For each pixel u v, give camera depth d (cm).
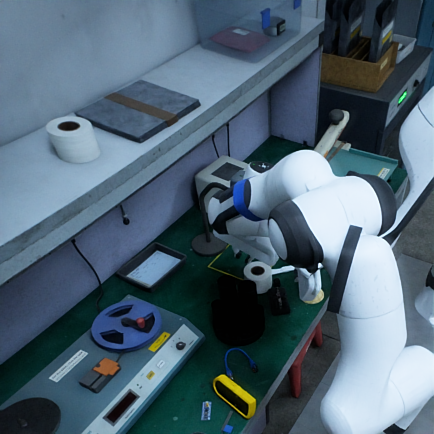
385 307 68.2
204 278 151.0
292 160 74.9
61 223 98.4
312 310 142.6
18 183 102.2
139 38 137.8
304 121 203.2
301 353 202.9
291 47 159.9
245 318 139.0
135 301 130.1
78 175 105.4
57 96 120.9
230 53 154.1
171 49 150.0
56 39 116.7
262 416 128.7
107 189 106.2
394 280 68.0
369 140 203.1
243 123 190.8
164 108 124.8
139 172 113.5
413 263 156.8
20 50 110.4
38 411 108.2
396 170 197.8
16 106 113.0
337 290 68.3
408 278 151.8
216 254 158.5
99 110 122.1
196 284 149.0
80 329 135.2
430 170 96.6
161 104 126.1
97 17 124.5
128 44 135.0
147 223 157.6
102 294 144.1
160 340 123.6
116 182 107.8
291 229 67.4
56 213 96.5
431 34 257.0
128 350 119.9
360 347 71.9
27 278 123.8
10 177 103.4
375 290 66.7
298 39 163.4
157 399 120.0
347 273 66.4
